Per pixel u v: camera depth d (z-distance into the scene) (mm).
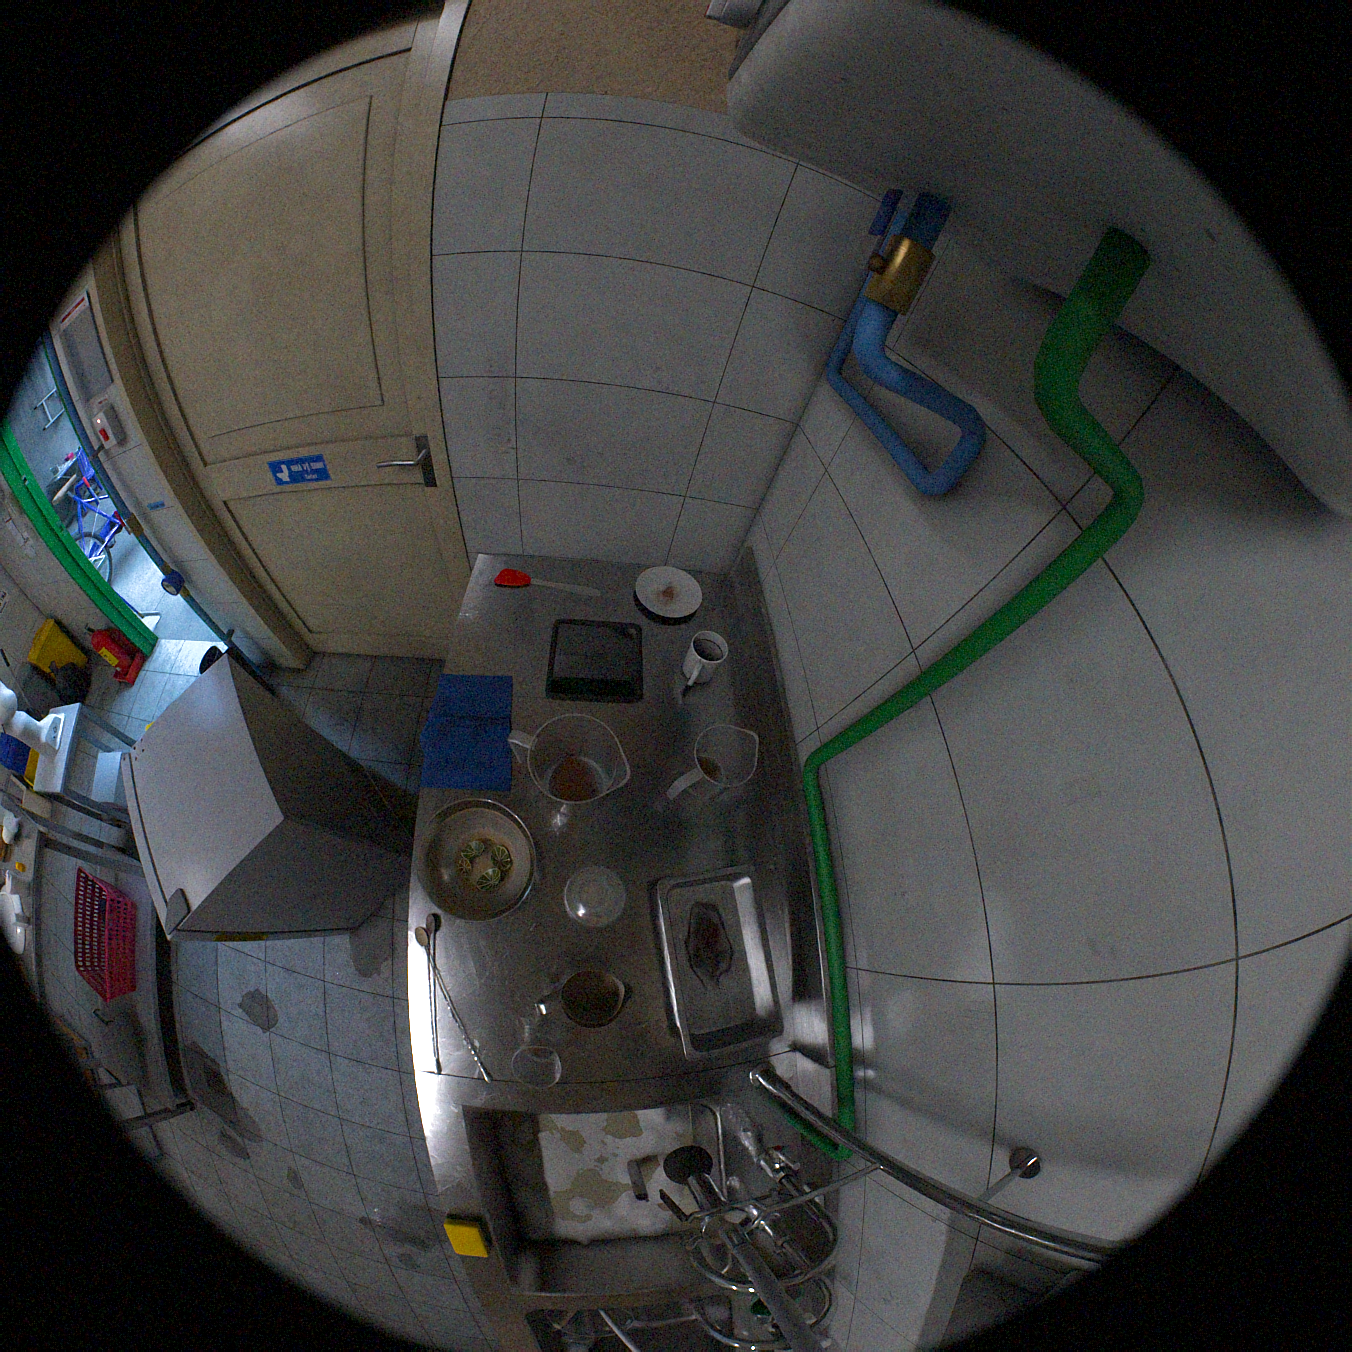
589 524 962
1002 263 164
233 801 446
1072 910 208
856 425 554
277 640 1168
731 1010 563
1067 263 89
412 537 1023
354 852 737
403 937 1027
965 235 154
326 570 1054
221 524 735
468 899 548
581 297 493
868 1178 263
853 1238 195
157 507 494
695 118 218
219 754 469
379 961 952
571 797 699
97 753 650
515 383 619
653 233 403
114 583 1030
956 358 333
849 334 487
